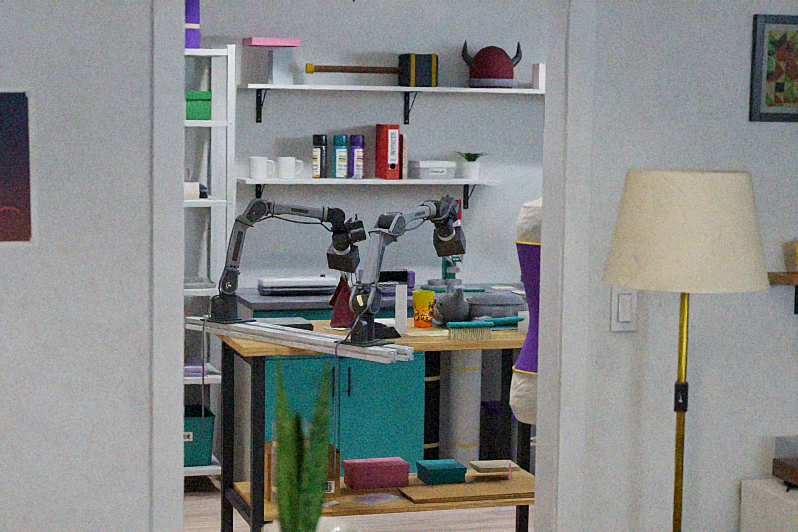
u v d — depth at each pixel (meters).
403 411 7.129
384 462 5.926
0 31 3.445
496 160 7.708
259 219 5.610
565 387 3.895
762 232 4.025
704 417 4.029
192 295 6.924
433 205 5.443
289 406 6.975
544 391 3.976
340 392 7.036
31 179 3.493
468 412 7.391
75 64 3.498
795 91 3.999
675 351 3.987
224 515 5.928
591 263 3.898
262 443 5.404
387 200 7.569
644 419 3.981
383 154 7.397
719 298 4.008
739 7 3.946
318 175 7.325
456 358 7.385
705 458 4.041
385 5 7.474
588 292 3.903
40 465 3.561
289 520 2.416
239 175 7.353
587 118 3.843
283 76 7.265
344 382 7.037
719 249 3.580
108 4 3.506
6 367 3.518
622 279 3.655
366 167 7.524
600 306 3.916
